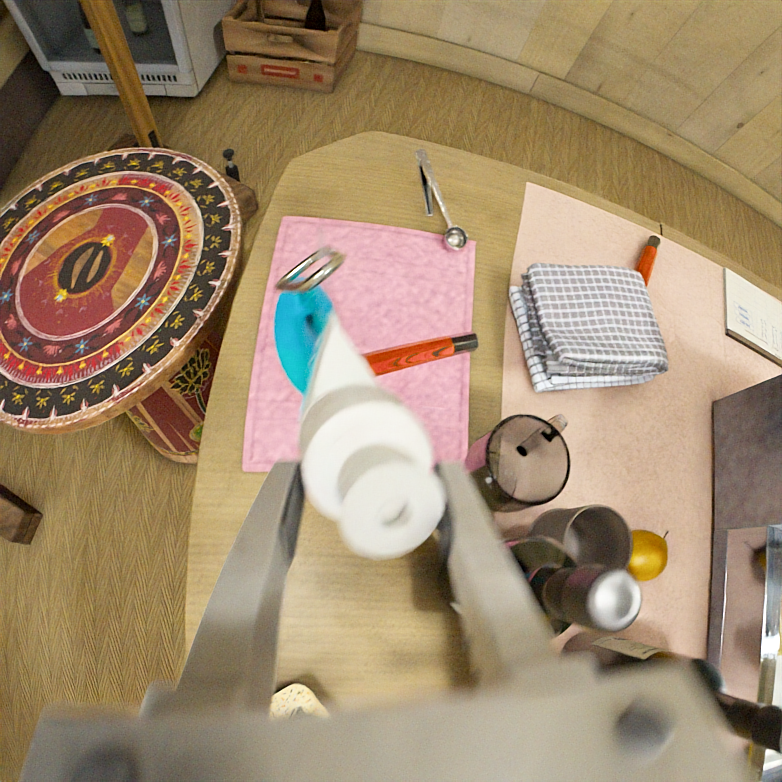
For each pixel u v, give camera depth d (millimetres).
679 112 1327
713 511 628
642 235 591
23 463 683
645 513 576
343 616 424
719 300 654
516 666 75
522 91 1272
